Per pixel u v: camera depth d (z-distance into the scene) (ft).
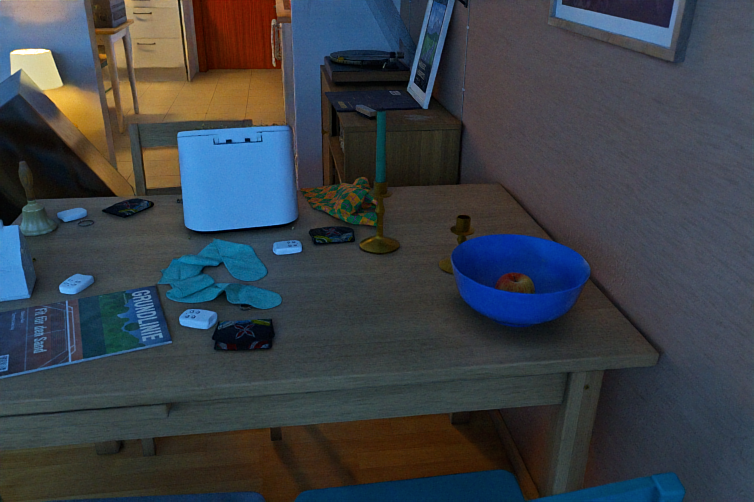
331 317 3.857
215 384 3.264
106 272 4.338
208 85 22.123
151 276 4.295
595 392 3.833
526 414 5.901
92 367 3.381
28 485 5.940
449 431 6.659
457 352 3.546
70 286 4.063
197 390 3.249
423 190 5.846
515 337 3.689
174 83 22.343
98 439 3.543
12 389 3.210
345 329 3.741
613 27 3.998
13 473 6.070
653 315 3.767
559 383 3.831
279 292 4.122
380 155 4.452
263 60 24.801
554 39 4.921
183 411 3.545
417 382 3.418
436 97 8.682
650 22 3.601
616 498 2.178
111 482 5.982
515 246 4.165
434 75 7.800
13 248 3.930
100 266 4.415
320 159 11.770
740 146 2.989
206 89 21.535
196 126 6.523
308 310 3.927
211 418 3.589
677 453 3.600
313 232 4.888
